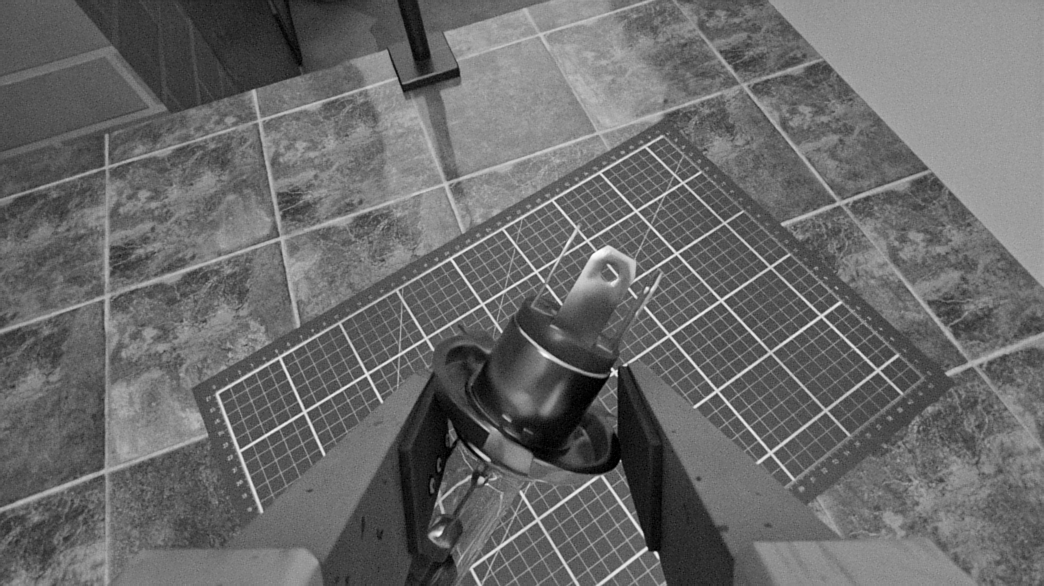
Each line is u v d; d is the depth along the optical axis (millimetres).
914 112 436
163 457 373
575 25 551
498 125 494
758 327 385
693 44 526
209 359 405
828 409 355
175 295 433
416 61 524
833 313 386
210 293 432
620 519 333
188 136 514
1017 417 348
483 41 549
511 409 96
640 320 393
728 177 447
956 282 394
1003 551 314
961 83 393
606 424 114
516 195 456
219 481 363
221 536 346
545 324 94
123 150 511
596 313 93
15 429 389
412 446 83
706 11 547
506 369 97
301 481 69
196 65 735
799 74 499
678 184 447
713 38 528
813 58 507
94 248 460
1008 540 317
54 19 481
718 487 63
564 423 98
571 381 94
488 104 507
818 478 336
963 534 320
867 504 330
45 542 352
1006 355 367
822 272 401
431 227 447
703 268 409
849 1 458
